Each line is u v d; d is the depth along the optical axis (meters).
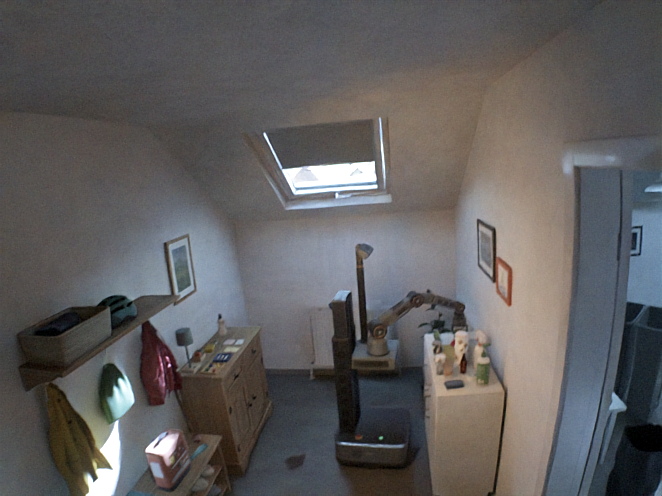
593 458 1.318
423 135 2.563
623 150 0.826
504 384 2.086
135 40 0.948
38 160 1.526
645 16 0.652
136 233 2.296
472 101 2.220
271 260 3.952
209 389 2.559
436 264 3.745
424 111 2.330
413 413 3.278
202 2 0.794
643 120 0.748
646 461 1.540
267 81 1.668
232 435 2.614
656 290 3.473
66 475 1.422
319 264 3.896
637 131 0.780
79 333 1.440
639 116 0.761
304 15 0.953
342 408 2.682
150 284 2.418
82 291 1.798
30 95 1.207
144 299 2.219
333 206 3.578
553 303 1.395
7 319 1.325
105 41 0.906
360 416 2.891
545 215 1.441
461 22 1.047
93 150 1.909
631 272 3.482
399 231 3.730
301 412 3.451
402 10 0.954
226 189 3.257
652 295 3.489
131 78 1.300
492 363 2.371
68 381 1.630
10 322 1.339
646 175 2.876
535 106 1.422
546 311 1.469
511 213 1.887
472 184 2.753
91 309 1.674
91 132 1.888
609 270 1.172
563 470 1.325
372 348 2.605
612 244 1.154
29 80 1.047
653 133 0.717
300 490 2.488
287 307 4.029
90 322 1.513
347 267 3.865
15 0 0.565
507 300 1.968
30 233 1.481
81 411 1.684
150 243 2.445
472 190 2.770
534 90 1.407
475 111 2.306
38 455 1.364
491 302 2.384
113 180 2.083
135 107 1.801
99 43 0.909
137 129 2.316
